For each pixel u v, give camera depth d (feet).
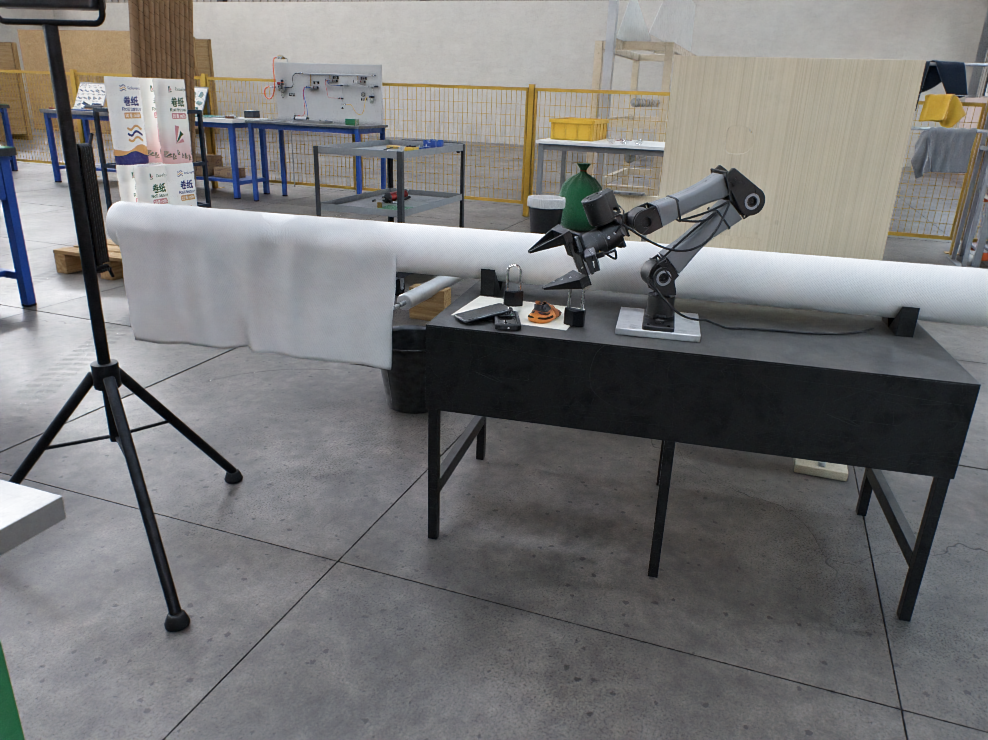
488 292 6.702
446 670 5.038
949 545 6.711
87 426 8.388
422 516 6.857
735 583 6.066
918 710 4.851
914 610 5.820
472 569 6.119
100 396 9.197
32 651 5.068
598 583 6.002
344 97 24.663
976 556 6.560
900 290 5.880
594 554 6.382
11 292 13.494
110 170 27.553
